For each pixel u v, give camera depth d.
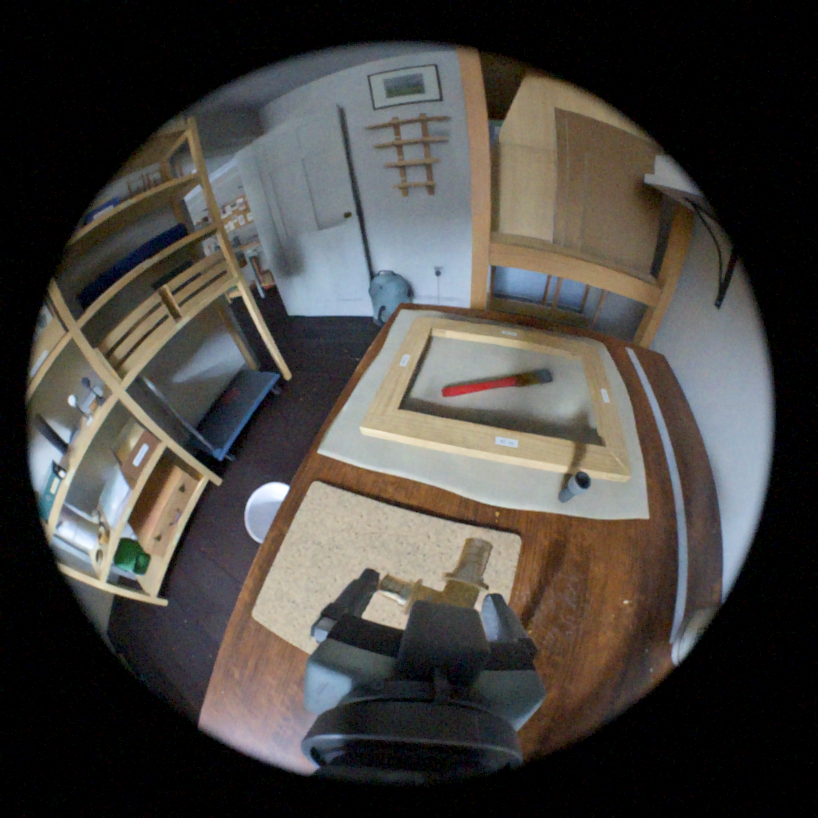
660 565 0.168
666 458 0.258
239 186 2.228
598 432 0.312
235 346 1.737
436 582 0.229
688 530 0.176
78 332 0.367
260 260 3.357
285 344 2.206
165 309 0.806
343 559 0.254
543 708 0.104
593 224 0.402
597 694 0.090
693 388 0.310
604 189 0.313
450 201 1.391
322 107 0.833
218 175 1.996
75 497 0.509
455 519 0.275
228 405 1.546
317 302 2.327
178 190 0.628
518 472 0.299
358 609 0.096
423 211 1.512
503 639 0.080
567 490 0.244
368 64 0.476
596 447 0.282
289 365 1.976
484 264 0.531
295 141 1.018
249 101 0.569
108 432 0.793
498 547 0.243
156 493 0.969
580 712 0.080
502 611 0.103
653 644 0.100
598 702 0.080
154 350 0.789
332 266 1.968
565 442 0.295
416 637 0.052
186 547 1.038
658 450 0.271
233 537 1.095
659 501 0.223
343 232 1.668
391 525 0.276
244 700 0.122
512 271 0.919
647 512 0.220
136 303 0.835
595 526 0.234
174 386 1.265
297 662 0.173
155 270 0.881
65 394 0.470
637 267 0.413
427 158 1.082
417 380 0.423
